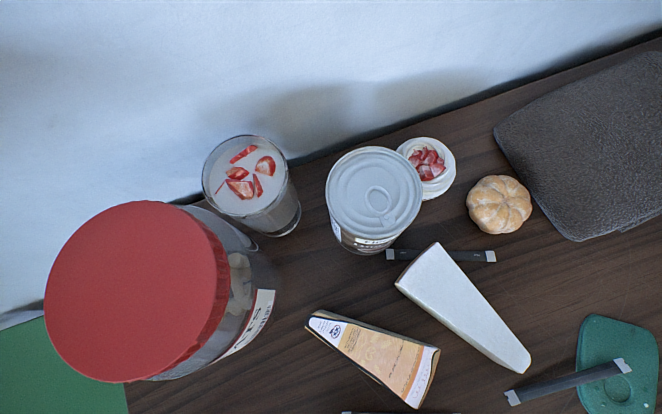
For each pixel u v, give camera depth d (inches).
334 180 10.35
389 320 13.16
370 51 10.52
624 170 12.56
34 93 7.75
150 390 12.97
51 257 16.70
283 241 14.20
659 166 12.54
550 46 14.35
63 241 15.49
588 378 11.77
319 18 8.60
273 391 12.73
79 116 8.86
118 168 11.65
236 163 10.59
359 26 9.36
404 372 10.85
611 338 12.40
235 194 10.32
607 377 11.73
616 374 11.70
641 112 13.07
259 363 13.01
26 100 7.84
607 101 13.32
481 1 10.16
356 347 11.07
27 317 25.55
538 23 12.37
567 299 13.02
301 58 9.74
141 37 7.38
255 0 7.50
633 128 12.98
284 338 13.20
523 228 13.81
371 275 13.64
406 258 13.49
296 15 8.27
